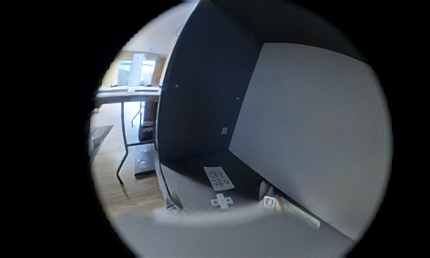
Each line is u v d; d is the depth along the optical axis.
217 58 0.216
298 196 0.270
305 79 0.220
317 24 0.081
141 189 0.548
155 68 2.912
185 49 0.148
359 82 0.112
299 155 0.266
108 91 0.169
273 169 0.324
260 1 0.075
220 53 0.211
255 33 0.218
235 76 0.289
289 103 0.267
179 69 0.171
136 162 0.698
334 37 0.086
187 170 0.265
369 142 0.121
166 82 0.167
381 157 0.092
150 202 0.511
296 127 0.264
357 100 0.131
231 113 0.363
